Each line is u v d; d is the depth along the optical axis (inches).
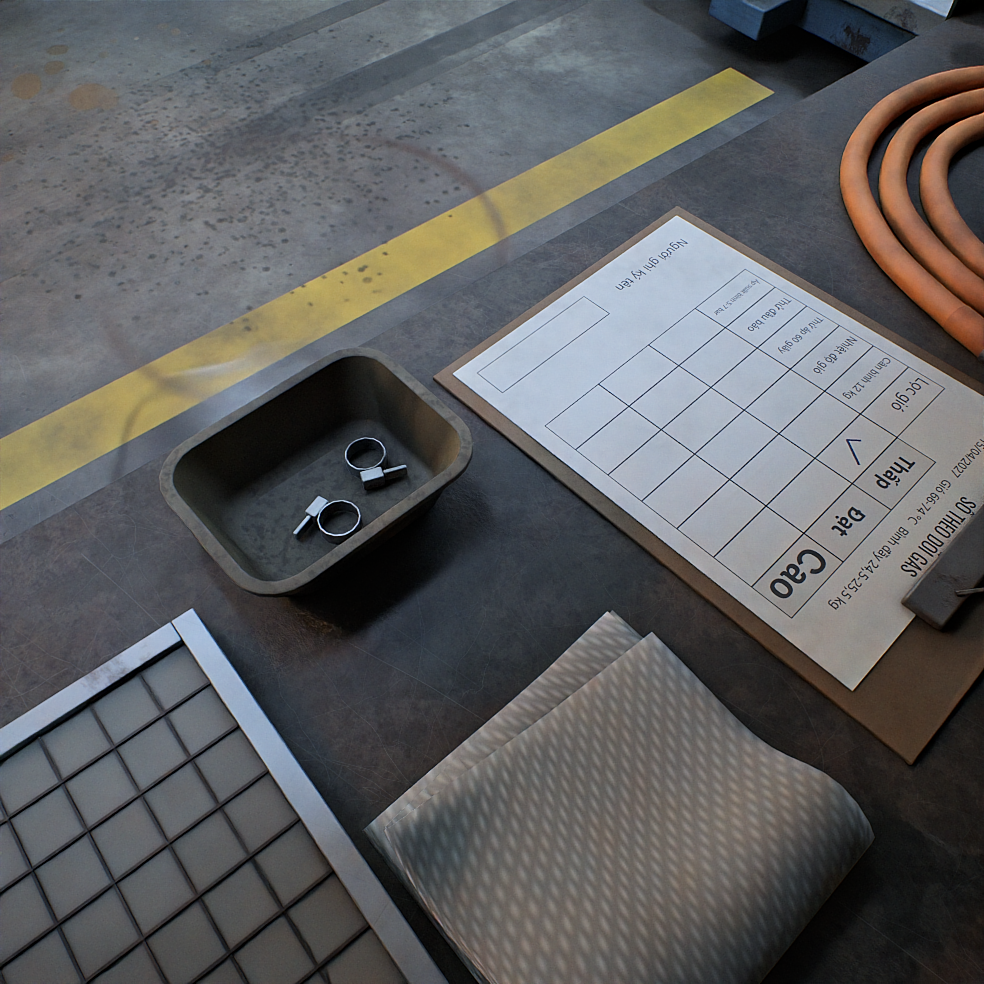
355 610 16.66
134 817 14.11
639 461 18.48
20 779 14.47
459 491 18.23
